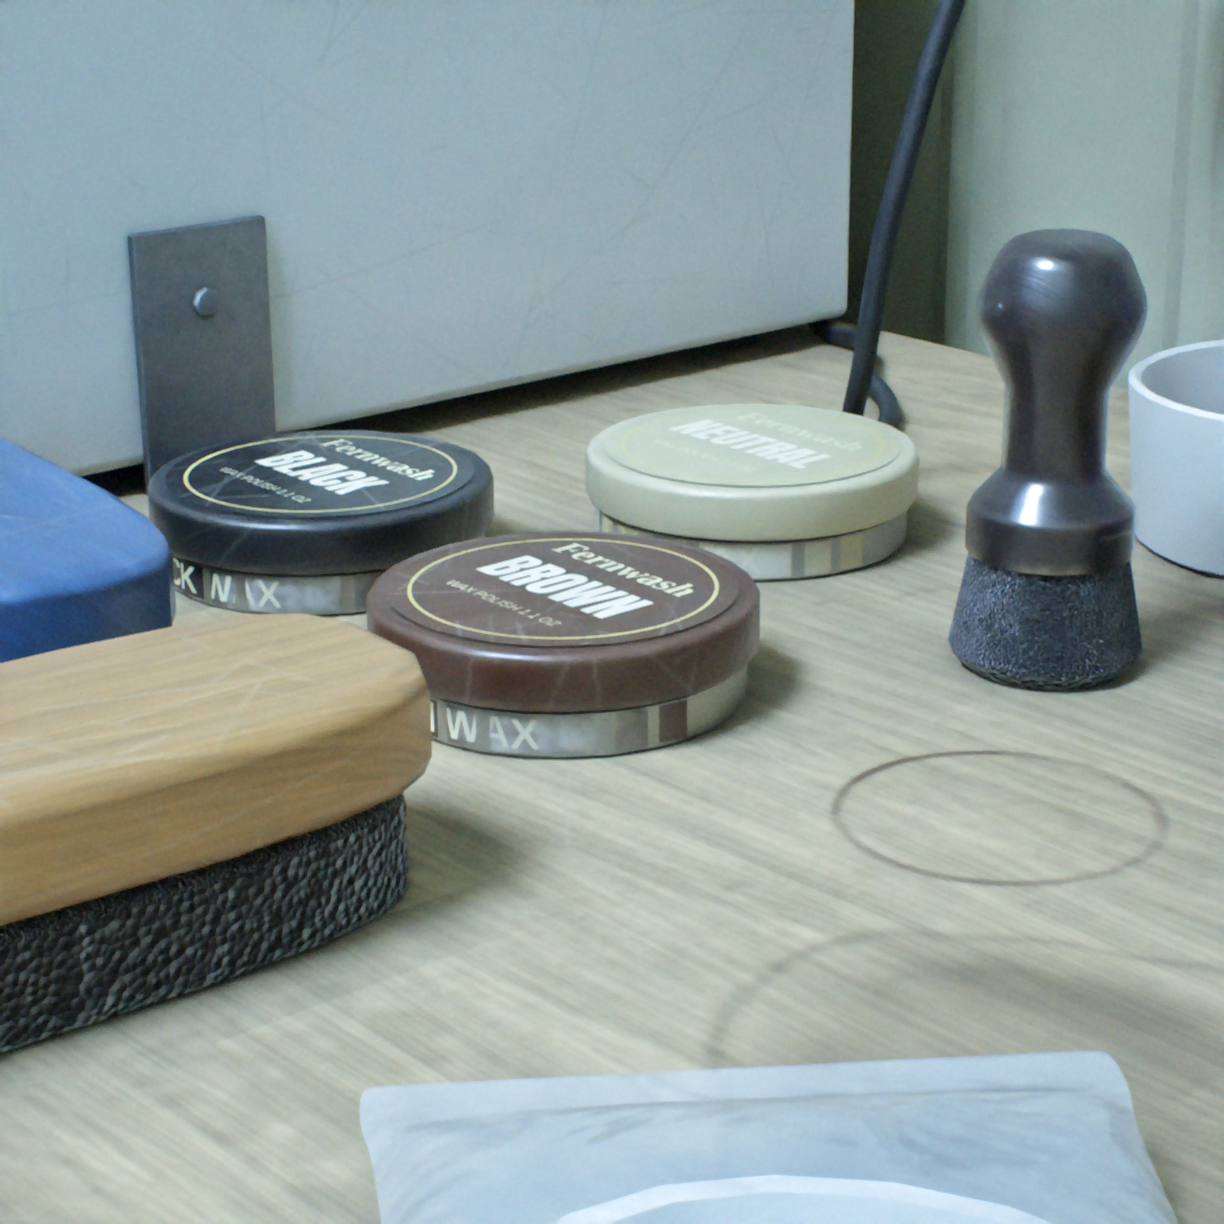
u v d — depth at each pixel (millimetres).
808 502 625
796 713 552
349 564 605
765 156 818
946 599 620
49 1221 372
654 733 532
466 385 764
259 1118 398
